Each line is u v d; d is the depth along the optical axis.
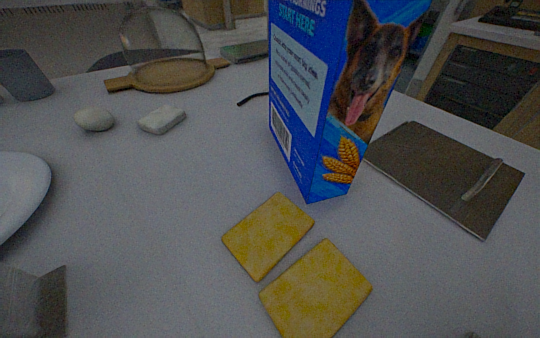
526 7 1.406
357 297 0.218
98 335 0.199
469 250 0.268
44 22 2.017
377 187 0.340
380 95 0.205
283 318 0.204
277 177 0.350
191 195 0.319
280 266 0.248
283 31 0.264
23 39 2.000
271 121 0.420
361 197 0.324
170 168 0.358
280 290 0.221
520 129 1.242
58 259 0.247
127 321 0.207
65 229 0.274
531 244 0.276
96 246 0.259
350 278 0.231
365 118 0.221
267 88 0.589
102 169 0.352
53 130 0.425
